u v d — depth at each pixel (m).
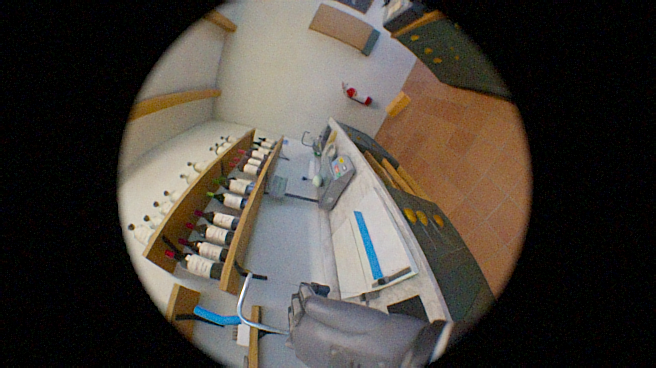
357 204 0.723
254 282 0.505
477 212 0.600
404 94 1.434
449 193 0.871
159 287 0.217
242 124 1.823
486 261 0.422
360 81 1.612
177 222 0.385
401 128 1.609
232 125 1.696
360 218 0.574
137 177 0.434
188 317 0.193
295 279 0.606
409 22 0.400
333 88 1.667
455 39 0.294
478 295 0.237
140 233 0.212
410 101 1.471
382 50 1.283
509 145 0.383
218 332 0.244
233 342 0.241
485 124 0.564
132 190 0.362
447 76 0.713
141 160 0.525
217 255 0.412
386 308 0.327
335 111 1.897
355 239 0.597
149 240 0.217
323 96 1.734
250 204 0.598
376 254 0.444
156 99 0.470
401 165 1.517
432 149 1.112
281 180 1.022
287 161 1.496
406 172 1.290
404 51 1.255
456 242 0.521
